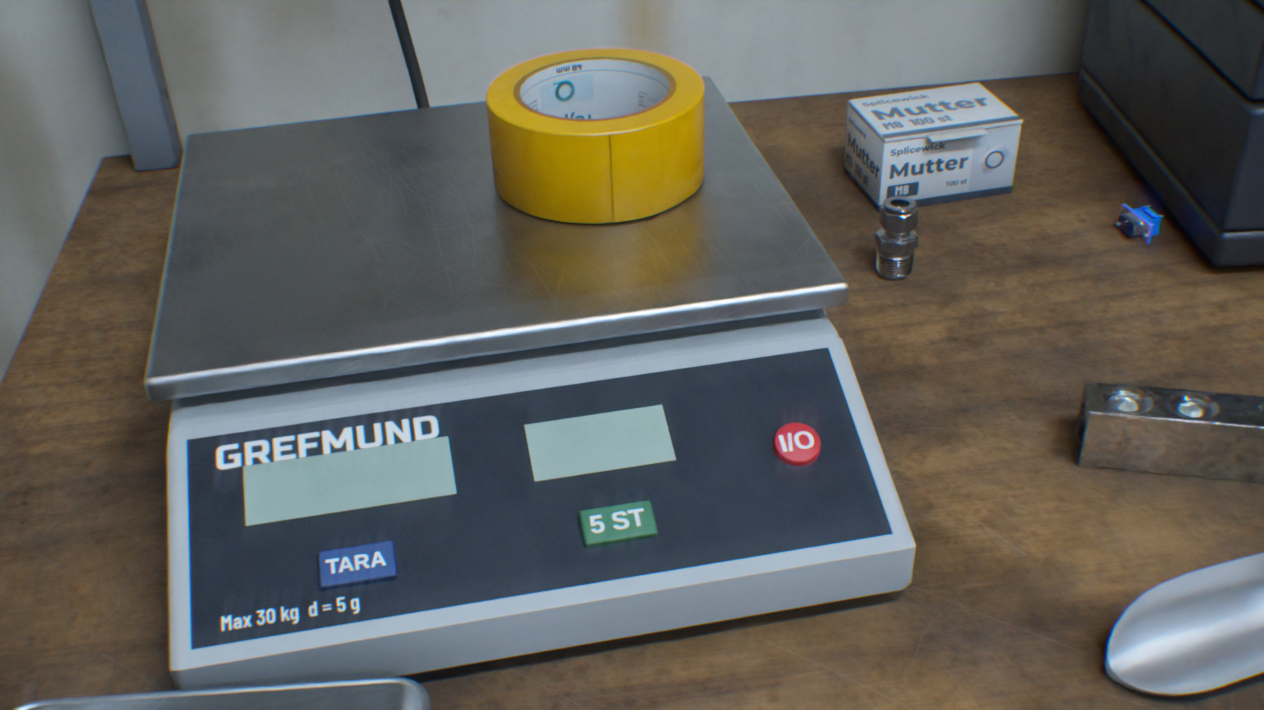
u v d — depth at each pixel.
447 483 0.545
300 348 0.566
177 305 0.600
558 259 0.620
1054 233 0.814
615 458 0.555
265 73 0.955
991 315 0.741
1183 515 0.599
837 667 0.532
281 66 0.953
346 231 0.651
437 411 0.565
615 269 0.611
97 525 0.623
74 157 0.973
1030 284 0.766
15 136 0.958
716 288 0.593
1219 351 0.703
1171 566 0.572
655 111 0.636
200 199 0.686
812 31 0.988
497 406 0.568
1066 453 0.638
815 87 1.014
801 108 0.981
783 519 0.542
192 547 0.526
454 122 0.753
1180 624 0.531
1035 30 1.009
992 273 0.778
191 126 0.970
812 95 1.000
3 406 0.706
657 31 0.973
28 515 0.631
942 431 0.656
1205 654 0.526
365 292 0.602
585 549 0.531
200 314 0.592
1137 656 0.524
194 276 0.621
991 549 0.585
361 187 0.690
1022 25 1.005
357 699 0.492
